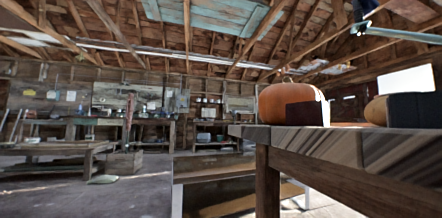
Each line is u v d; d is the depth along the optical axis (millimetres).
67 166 1796
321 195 1509
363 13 569
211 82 4673
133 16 3059
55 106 3331
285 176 1954
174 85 4325
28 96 3190
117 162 1970
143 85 3970
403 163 98
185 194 1188
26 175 1784
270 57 4311
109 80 3823
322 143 167
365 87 3923
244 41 3911
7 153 1536
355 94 4153
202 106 4512
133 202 1302
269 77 5099
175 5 1919
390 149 105
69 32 3084
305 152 191
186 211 952
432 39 450
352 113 4233
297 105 291
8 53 3078
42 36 2611
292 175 363
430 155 86
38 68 3376
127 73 3971
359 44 4051
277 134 256
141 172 2115
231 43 3902
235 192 1247
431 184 85
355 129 134
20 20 2136
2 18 2077
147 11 2023
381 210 187
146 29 3305
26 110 3156
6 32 2866
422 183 88
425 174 87
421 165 89
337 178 250
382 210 186
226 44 3905
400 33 497
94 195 1388
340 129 148
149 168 2318
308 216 1152
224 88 4691
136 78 4028
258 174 510
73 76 3583
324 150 163
